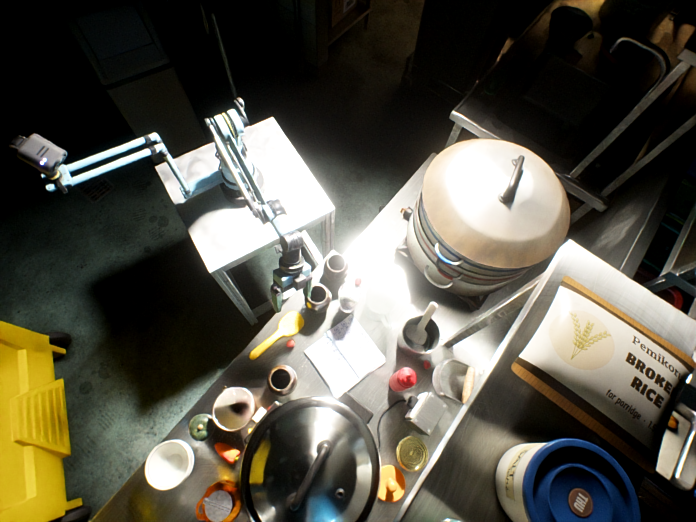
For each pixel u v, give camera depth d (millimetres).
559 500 387
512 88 1685
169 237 2236
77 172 2465
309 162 2493
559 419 510
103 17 1742
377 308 1318
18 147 849
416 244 1394
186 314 2071
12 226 2207
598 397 477
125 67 1838
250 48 2853
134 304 2075
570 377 485
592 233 1467
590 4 1936
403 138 2613
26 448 1461
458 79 2458
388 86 2787
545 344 504
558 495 389
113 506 1060
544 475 395
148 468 1027
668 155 1285
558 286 583
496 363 533
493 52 2493
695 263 870
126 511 1057
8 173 2336
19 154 833
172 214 2294
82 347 1976
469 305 1525
